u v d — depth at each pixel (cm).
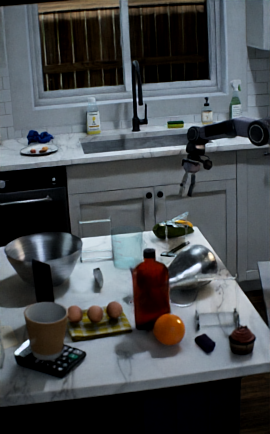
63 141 390.9
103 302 194.3
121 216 369.3
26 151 368.4
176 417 196.4
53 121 407.4
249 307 186.3
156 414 194.8
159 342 171.3
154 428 196.3
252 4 388.5
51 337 157.9
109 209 367.0
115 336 175.4
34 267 182.2
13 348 171.8
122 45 414.0
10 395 151.7
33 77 407.3
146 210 369.5
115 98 419.3
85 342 173.2
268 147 368.6
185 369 158.6
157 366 160.6
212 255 196.1
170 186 367.2
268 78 418.1
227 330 175.0
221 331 174.7
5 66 360.3
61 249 216.5
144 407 193.3
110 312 178.9
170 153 358.6
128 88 419.7
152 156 357.7
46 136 395.8
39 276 181.8
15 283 209.6
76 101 416.2
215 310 185.9
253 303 389.4
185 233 237.9
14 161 353.8
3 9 381.2
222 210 377.2
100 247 234.1
